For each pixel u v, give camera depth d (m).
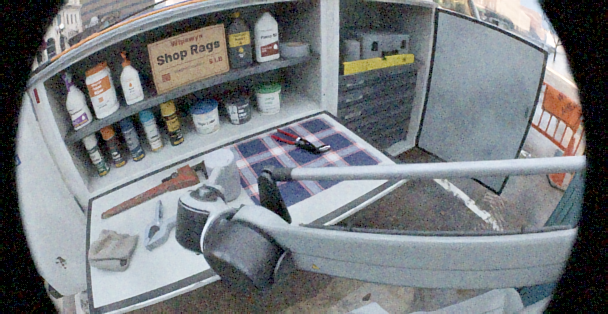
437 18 1.255
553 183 2.037
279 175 0.324
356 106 1.422
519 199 1.987
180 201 0.346
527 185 2.127
